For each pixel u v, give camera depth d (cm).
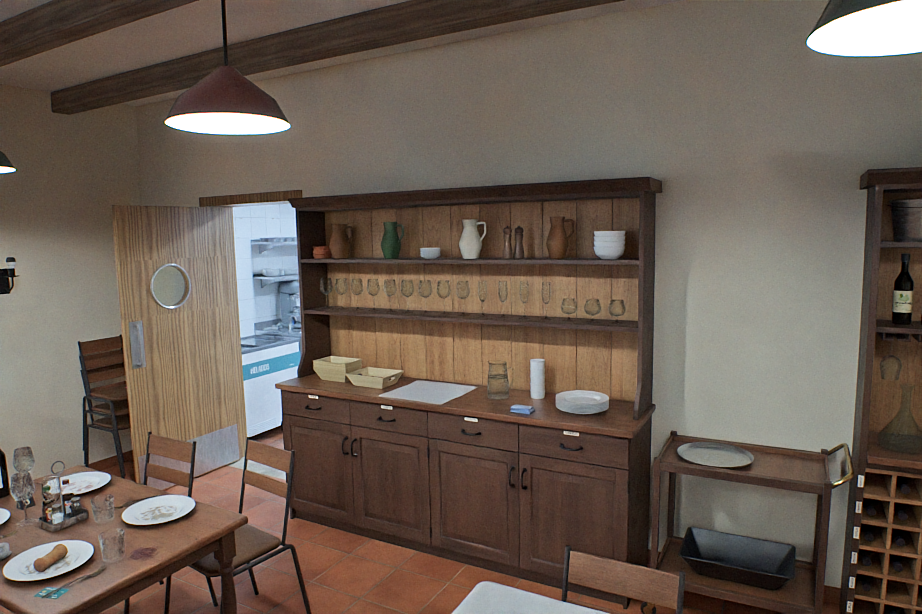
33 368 443.6
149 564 204.9
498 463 321.2
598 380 338.7
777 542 294.6
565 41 328.1
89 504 252.4
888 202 265.3
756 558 295.2
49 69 386.2
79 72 396.5
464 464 330.6
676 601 174.3
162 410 446.1
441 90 367.2
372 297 406.1
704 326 311.3
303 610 302.5
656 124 311.0
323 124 412.6
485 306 366.9
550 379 352.3
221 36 337.0
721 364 309.4
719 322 307.6
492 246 360.1
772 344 296.9
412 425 343.9
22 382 437.1
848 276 278.0
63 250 459.4
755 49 285.3
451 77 363.0
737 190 296.5
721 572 281.6
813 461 281.0
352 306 415.1
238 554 264.9
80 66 382.9
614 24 314.9
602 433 288.9
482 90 354.5
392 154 389.0
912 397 269.1
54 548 205.6
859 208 272.8
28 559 205.2
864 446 253.2
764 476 260.4
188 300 461.6
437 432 336.4
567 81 330.2
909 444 246.6
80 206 469.2
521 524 318.0
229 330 496.1
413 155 381.7
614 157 323.1
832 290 281.8
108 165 487.4
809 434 293.3
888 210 265.6
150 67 386.5
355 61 394.4
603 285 331.2
